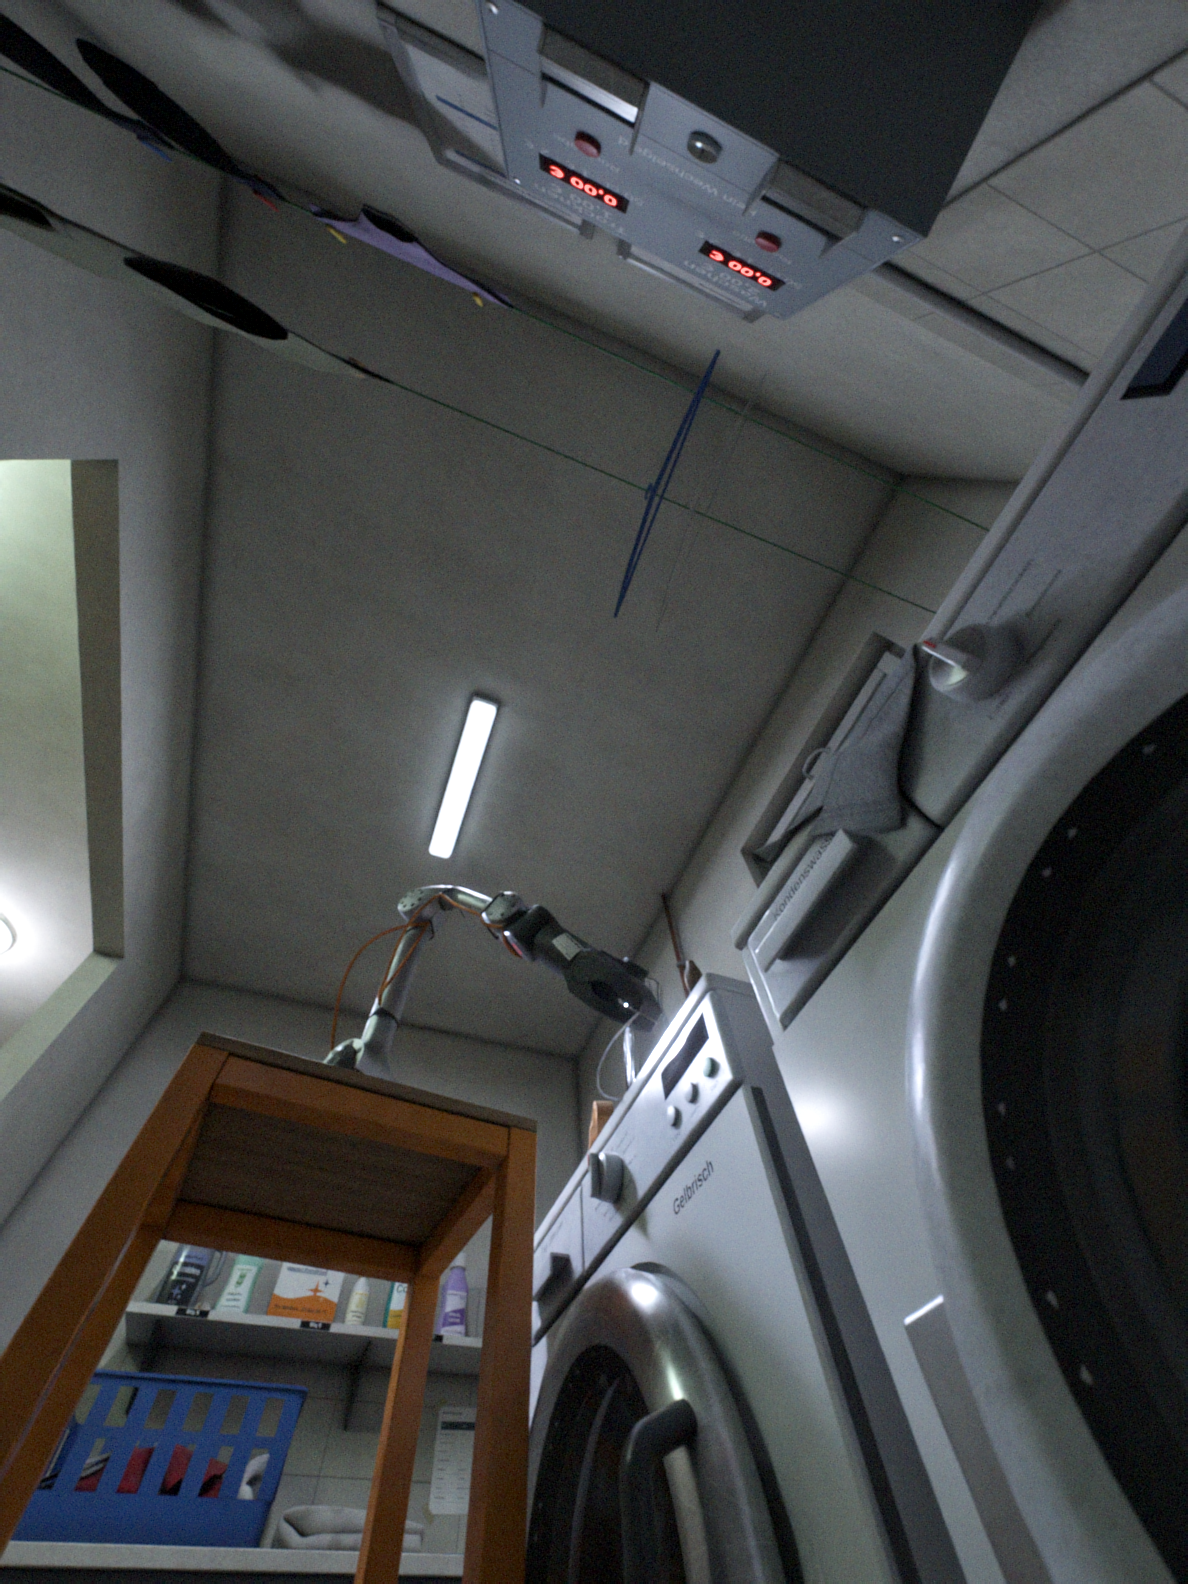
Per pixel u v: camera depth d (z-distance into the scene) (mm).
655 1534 329
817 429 1610
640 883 2458
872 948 407
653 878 2447
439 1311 1979
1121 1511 184
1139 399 329
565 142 440
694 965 818
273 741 2088
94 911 1940
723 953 1934
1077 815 263
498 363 1571
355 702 2026
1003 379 826
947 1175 262
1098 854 261
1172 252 336
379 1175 742
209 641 1908
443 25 572
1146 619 253
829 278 477
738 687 2045
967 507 1437
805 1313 373
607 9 322
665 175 427
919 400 1051
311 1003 2746
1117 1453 192
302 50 736
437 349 1552
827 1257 405
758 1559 328
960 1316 241
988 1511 227
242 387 1579
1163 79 338
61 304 1062
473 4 526
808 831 512
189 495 1618
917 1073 292
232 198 1397
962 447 1220
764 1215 433
